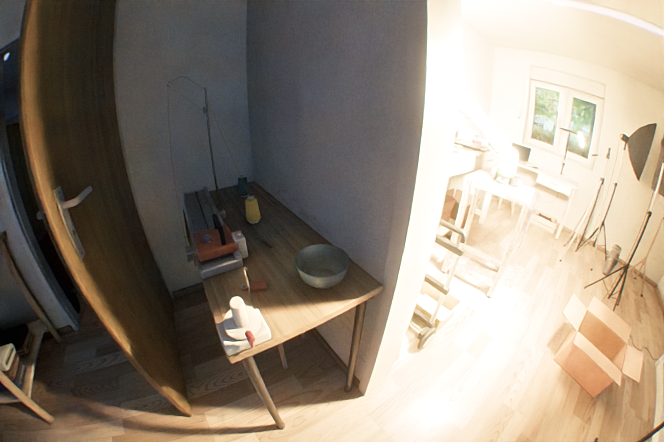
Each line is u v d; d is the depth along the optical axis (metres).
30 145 0.221
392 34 0.409
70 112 0.391
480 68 2.442
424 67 0.374
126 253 0.817
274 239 0.877
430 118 0.432
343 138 0.664
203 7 0.854
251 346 0.458
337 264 0.714
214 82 1.118
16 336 0.496
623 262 1.589
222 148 1.321
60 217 0.352
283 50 0.793
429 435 0.779
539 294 1.481
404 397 0.972
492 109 2.935
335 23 0.528
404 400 0.958
